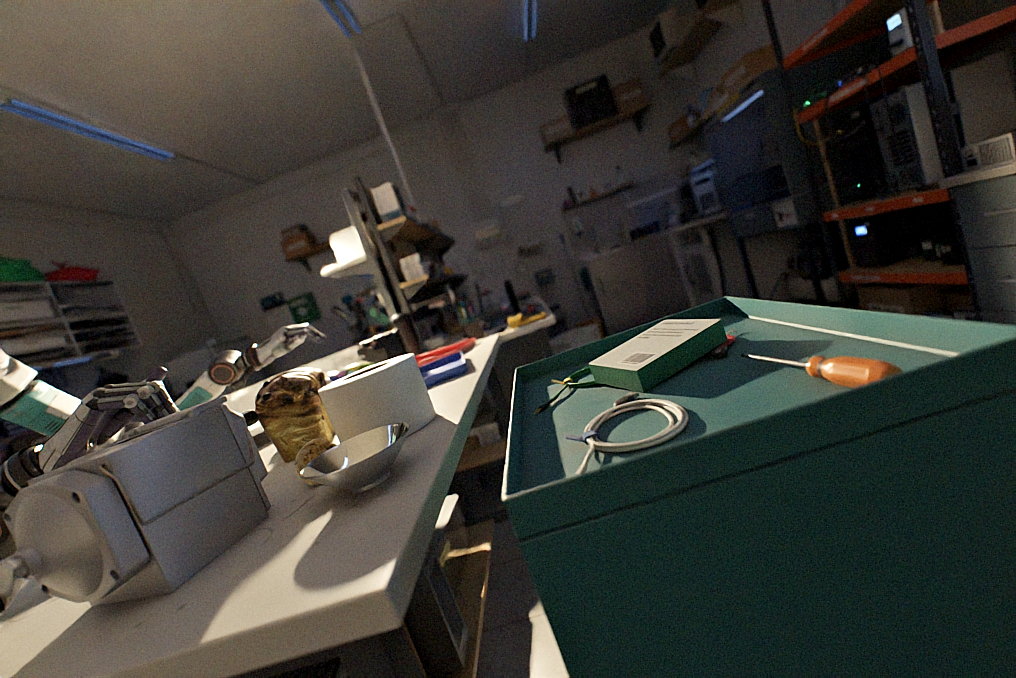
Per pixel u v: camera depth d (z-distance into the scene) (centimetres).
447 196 489.8
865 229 209.9
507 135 477.9
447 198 490.1
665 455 31.0
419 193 490.9
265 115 367.8
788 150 234.8
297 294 513.5
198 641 30.8
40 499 37.5
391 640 36.7
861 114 200.3
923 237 205.0
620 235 453.6
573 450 43.5
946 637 31.8
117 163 359.6
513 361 309.4
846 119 209.2
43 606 48.9
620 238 486.0
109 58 254.1
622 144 473.4
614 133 472.2
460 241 495.9
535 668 114.1
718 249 369.2
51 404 97.6
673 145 457.9
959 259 172.1
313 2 267.3
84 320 338.7
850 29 201.1
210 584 39.2
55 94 266.0
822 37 188.1
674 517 31.5
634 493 31.4
